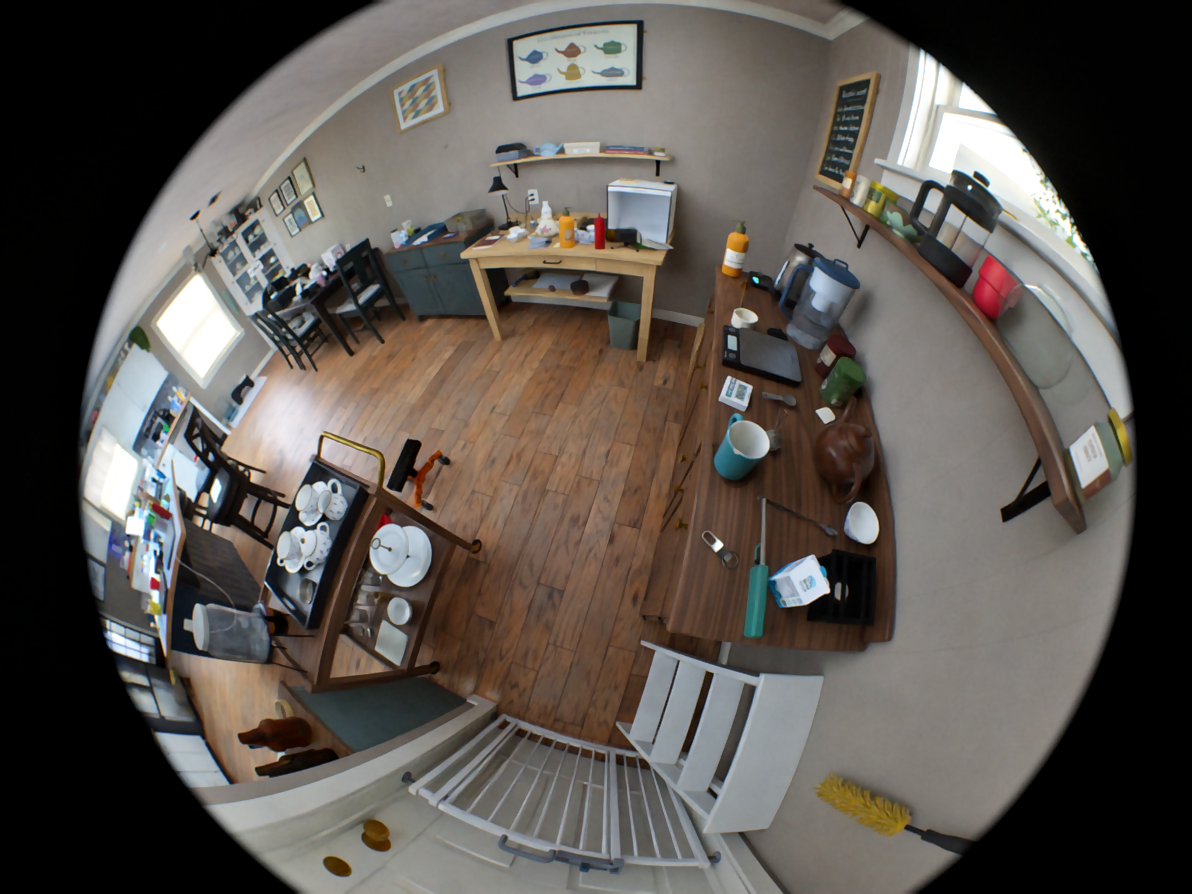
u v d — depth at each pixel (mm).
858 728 293
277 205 994
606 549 1371
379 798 247
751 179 1032
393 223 1615
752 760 399
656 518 1435
